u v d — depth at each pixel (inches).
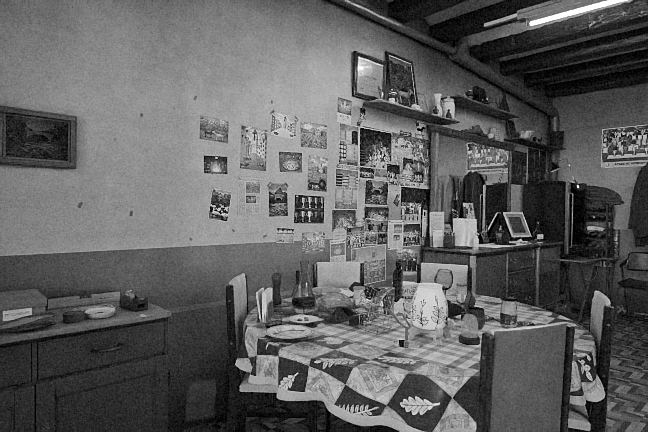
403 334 70.42
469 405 53.15
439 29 153.67
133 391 72.51
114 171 85.11
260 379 65.76
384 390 54.31
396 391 53.85
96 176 82.94
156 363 74.78
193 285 96.83
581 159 225.19
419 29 152.07
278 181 112.10
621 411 110.25
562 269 231.84
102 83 83.31
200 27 96.65
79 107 80.73
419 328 67.80
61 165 78.36
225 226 101.95
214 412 101.05
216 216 100.27
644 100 205.86
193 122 96.01
